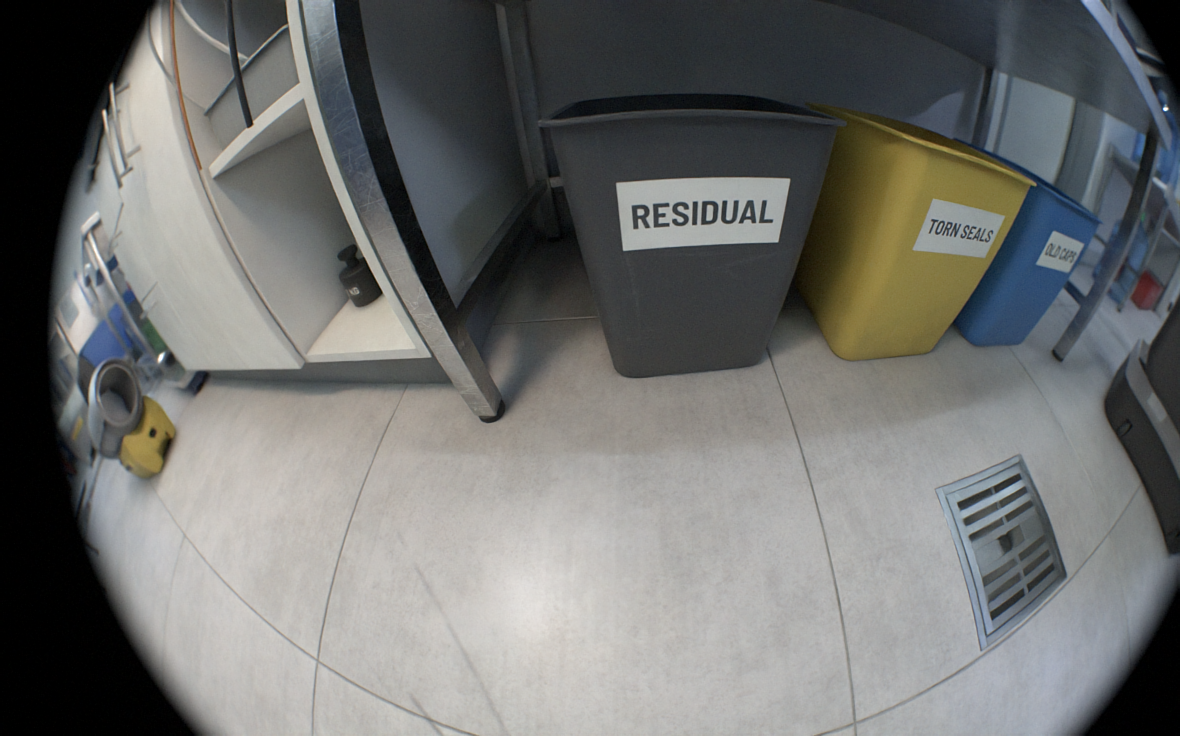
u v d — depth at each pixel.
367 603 0.238
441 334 0.322
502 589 0.275
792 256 0.337
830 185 0.407
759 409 0.425
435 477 0.371
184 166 0.121
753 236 0.316
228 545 0.221
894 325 0.406
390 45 0.231
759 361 0.486
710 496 0.346
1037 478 0.254
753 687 0.194
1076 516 0.179
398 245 0.247
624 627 0.250
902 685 0.152
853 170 0.340
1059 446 0.270
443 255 0.417
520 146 0.692
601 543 0.315
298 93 0.157
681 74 0.589
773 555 0.289
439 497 0.351
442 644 0.222
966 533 0.247
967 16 0.207
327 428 0.422
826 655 0.203
